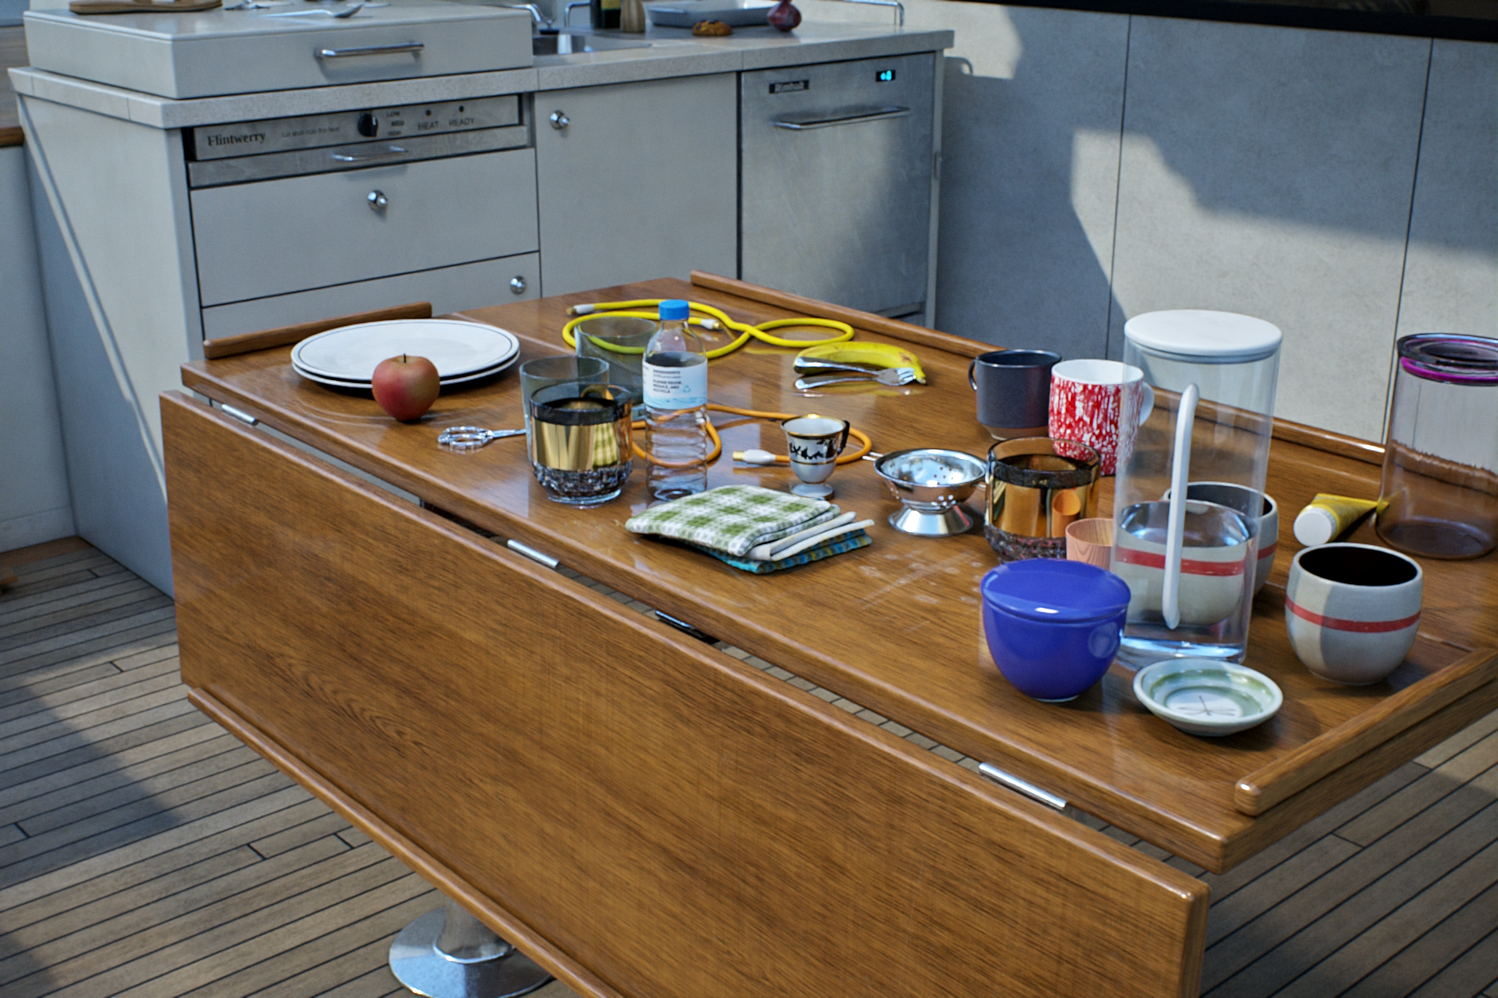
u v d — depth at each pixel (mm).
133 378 3153
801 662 1325
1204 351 1187
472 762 1664
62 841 2458
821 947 1327
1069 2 3813
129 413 3203
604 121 3390
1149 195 3774
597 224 3441
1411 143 3313
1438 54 3237
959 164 4151
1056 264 4002
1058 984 1151
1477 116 3208
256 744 1977
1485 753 2692
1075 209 3928
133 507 3290
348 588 1784
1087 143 3865
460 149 3198
